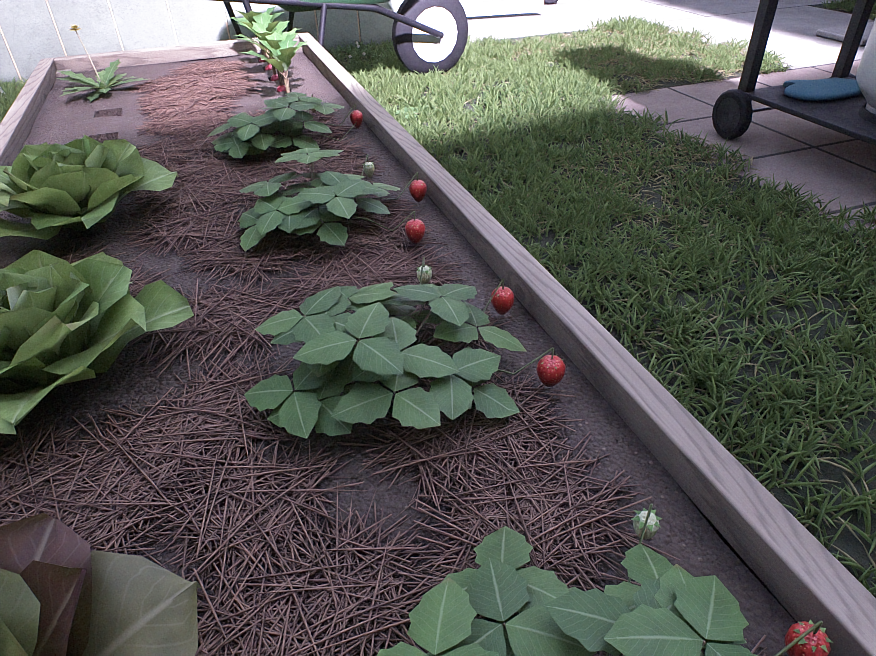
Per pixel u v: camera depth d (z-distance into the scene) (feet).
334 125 4.563
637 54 9.287
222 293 2.761
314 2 7.109
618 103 7.639
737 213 5.093
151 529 1.791
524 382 2.216
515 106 7.426
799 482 2.830
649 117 7.027
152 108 4.983
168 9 9.077
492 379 2.259
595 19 11.837
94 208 3.058
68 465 1.948
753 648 1.455
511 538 1.585
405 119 7.115
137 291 2.776
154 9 9.007
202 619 1.541
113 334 2.131
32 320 2.032
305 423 1.920
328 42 10.061
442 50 8.624
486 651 1.210
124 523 1.787
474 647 1.223
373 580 1.618
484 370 2.059
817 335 3.686
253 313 2.623
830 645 1.445
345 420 1.885
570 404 2.164
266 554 1.681
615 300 4.083
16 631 1.246
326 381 2.041
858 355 3.474
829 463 3.014
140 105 5.088
